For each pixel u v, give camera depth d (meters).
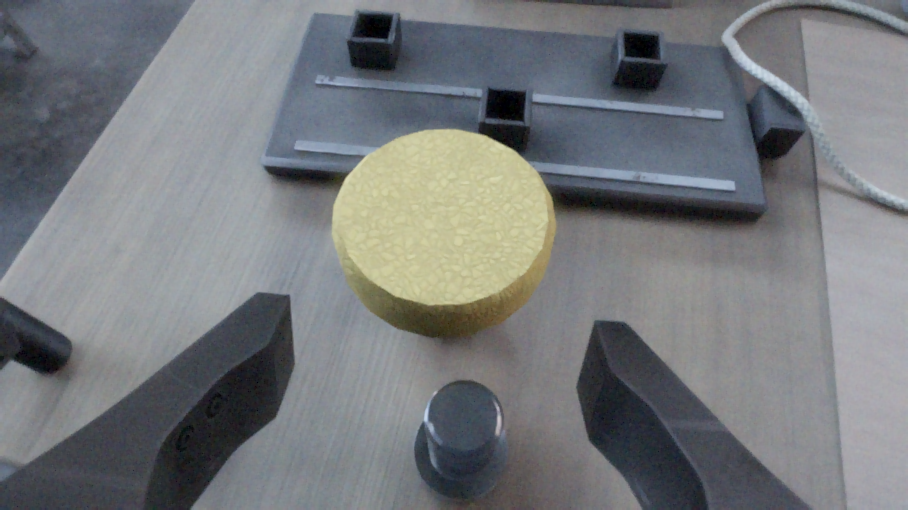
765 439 0.200
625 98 0.263
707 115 0.257
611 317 0.223
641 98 0.263
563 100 0.260
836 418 0.204
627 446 0.137
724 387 0.209
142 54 1.530
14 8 1.620
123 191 0.249
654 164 0.244
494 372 0.211
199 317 0.221
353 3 0.312
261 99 0.277
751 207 0.236
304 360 0.213
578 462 0.196
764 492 0.110
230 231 0.240
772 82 0.251
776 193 0.253
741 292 0.229
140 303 0.223
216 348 0.130
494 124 0.235
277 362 0.142
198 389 0.119
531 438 0.200
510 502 0.190
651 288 0.229
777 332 0.220
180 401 0.116
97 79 1.484
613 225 0.243
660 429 0.125
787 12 0.313
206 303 0.224
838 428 0.202
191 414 0.115
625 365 0.139
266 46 0.295
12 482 0.097
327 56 0.275
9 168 1.340
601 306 0.225
